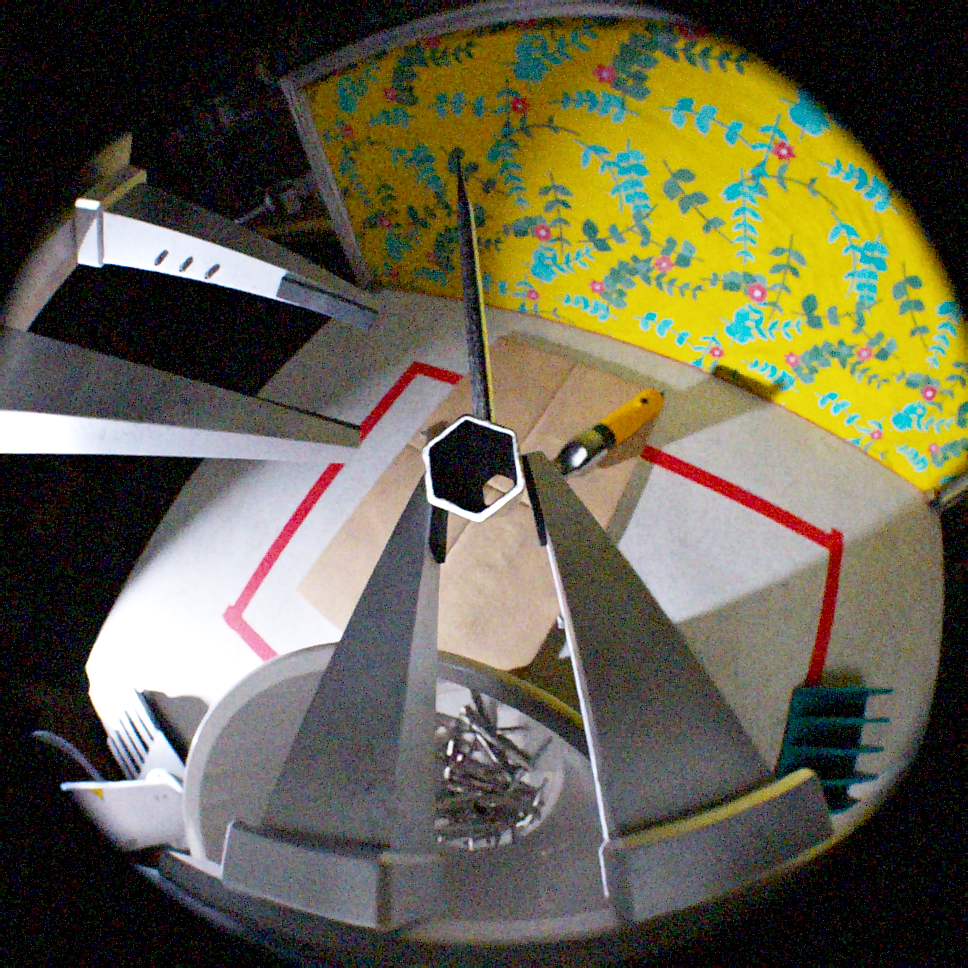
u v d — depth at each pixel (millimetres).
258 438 66
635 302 523
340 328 743
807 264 298
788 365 434
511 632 401
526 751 331
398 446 555
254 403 67
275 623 442
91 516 1615
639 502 459
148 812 206
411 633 61
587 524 76
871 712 251
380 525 489
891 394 324
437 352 648
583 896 138
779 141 198
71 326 2035
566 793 284
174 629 449
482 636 403
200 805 123
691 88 204
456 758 328
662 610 54
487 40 238
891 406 336
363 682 53
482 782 306
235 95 887
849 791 206
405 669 55
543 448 513
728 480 454
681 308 483
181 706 385
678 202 346
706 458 475
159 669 416
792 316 371
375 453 554
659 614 53
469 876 227
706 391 532
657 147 295
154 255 64
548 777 314
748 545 406
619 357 588
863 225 202
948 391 234
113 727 362
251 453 70
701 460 475
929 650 250
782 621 350
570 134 333
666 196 348
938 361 225
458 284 687
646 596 57
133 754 306
